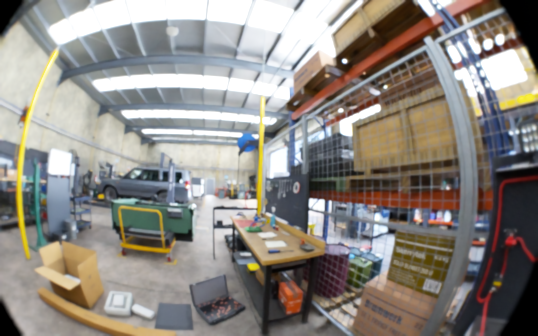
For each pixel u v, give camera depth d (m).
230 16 3.591
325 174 1.699
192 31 3.965
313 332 1.043
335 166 1.551
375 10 0.818
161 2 2.515
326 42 4.569
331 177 1.541
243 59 5.730
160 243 3.124
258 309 1.272
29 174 1.914
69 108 4.125
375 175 1.043
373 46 1.121
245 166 20.790
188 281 1.905
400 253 0.893
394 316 0.608
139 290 1.368
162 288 1.578
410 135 0.818
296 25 3.947
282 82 7.283
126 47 3.743
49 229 1.217
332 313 1.098
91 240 2.115
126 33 3.121
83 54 2.918
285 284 1.404
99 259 1.637
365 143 1.247
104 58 3.750
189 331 0.975
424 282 0.600
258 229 1.967
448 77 0.401
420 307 0.462
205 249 3.241
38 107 2.012
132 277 1.582
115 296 0.983
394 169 1.117
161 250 2.332
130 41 3.547
